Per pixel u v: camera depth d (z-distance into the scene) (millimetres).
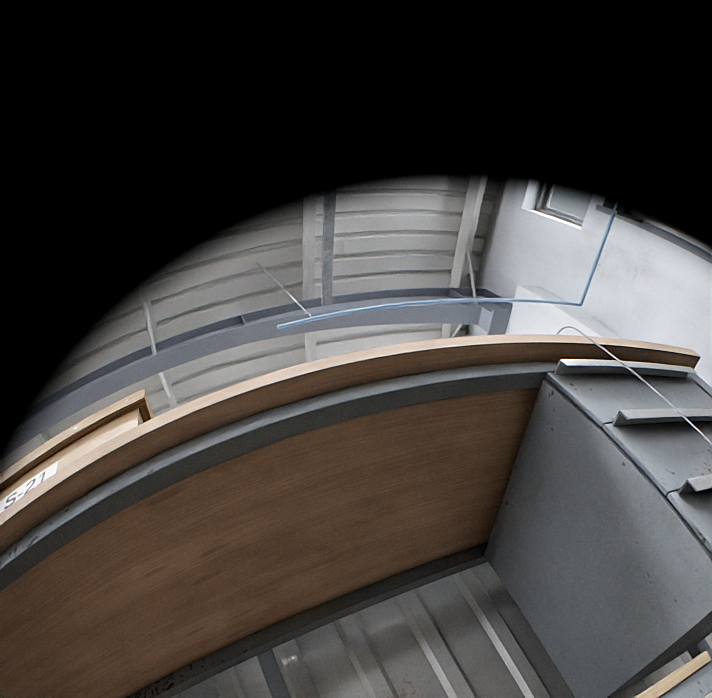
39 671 635
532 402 772
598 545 768
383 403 584
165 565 671
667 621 691
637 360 742
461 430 770
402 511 919
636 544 680
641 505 629
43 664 631
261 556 810
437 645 1300
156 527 588
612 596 796
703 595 595
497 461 909
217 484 596
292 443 610
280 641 1051
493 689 1295
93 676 773
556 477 781
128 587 652
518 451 906
